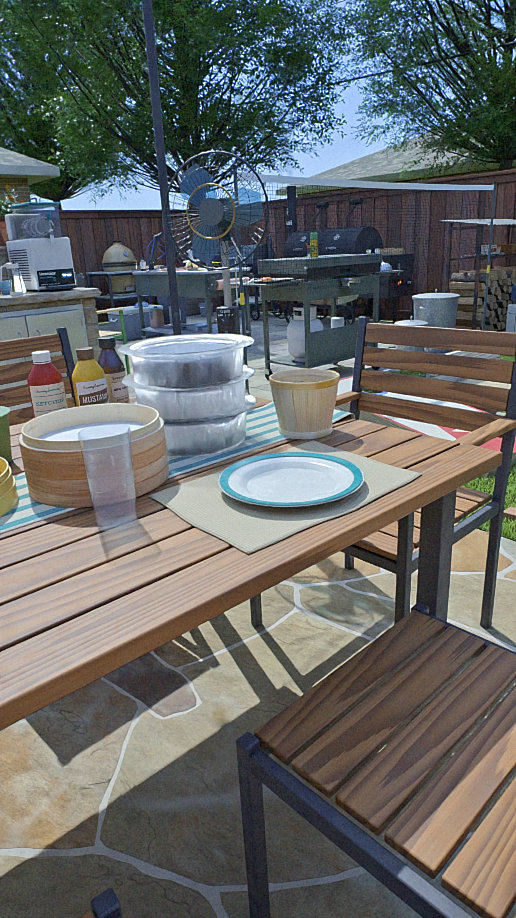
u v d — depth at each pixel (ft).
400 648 3.520
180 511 3.109
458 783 2.627
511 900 2.150
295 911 3.519
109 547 2.790
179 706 5.166
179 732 4.888
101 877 3.768
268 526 2.894
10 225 13.068
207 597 2.350
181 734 4.867
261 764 2.840
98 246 33.285
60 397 4.571
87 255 32.994
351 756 2.797
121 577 2.527
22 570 2.623
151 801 4.281
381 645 3.555
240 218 7.664
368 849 2.412
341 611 6.380
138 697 5.297
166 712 5.106
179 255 23.487
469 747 2.810
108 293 34.330
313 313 16.355
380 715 3.031
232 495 3.132
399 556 4.510
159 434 3.426
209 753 4.668
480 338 5.432
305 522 2.914
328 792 2.639
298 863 3.795
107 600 2.372
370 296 25.617
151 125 44.651
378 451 3.878
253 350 22.537
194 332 23.340
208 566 2.579
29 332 12.204
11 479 3.322
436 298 19.479
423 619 3.776
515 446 10.124
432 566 3.964
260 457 3.658
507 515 8.154
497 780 2.631
